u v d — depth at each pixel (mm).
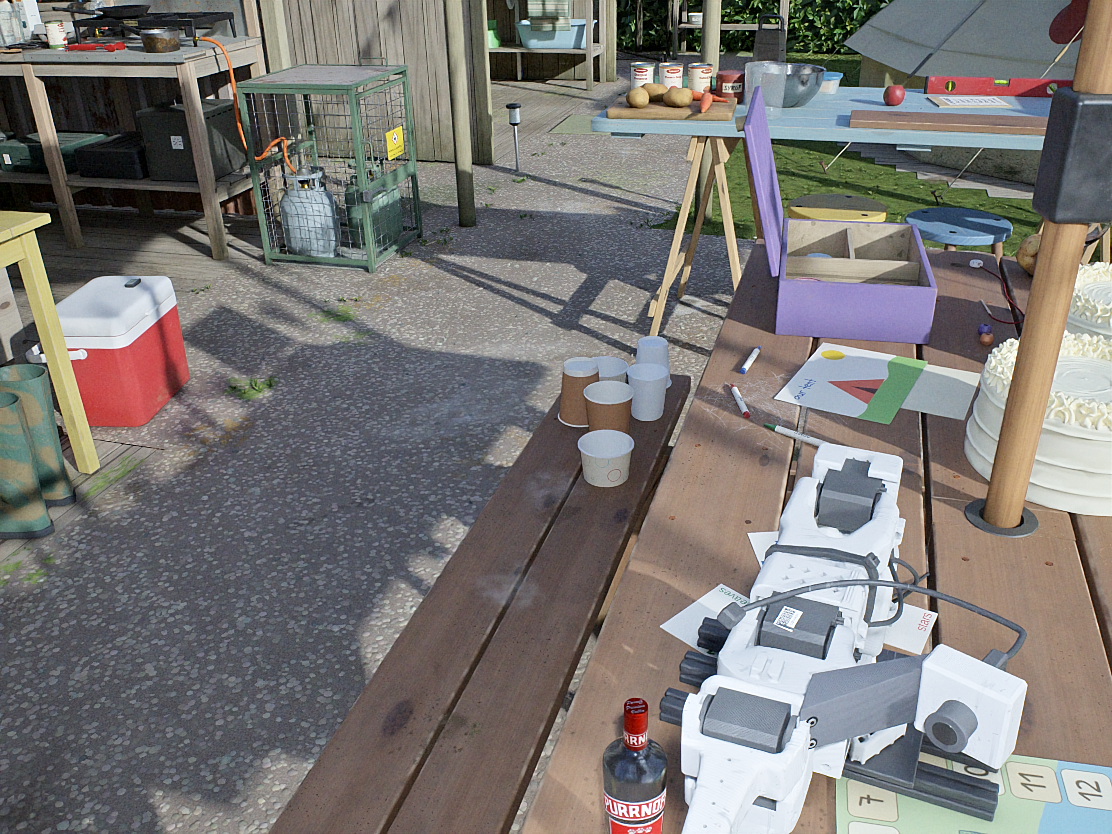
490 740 1162
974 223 2917
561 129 6364
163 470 2619
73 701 1854
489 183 5205
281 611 2081
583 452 1636
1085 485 1004
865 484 569
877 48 5775
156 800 1641
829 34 9119
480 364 3168
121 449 2730
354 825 1058
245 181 4284
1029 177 4910
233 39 4168
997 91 3013
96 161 4266
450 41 4132
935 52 5095
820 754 405
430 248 4248
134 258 4244
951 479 1086
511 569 1460
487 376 3086
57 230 4666
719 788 354
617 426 1720
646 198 4866
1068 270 871
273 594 2133
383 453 2671
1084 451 992
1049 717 769
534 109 7037
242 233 4529
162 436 2789
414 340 3356
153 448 2799
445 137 5567
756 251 1798
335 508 2433
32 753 1739
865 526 532
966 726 367
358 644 1982
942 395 1265
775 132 2686
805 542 520
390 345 3323
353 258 4140
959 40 5038
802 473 1106
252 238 4454
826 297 1411
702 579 939
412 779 1127
